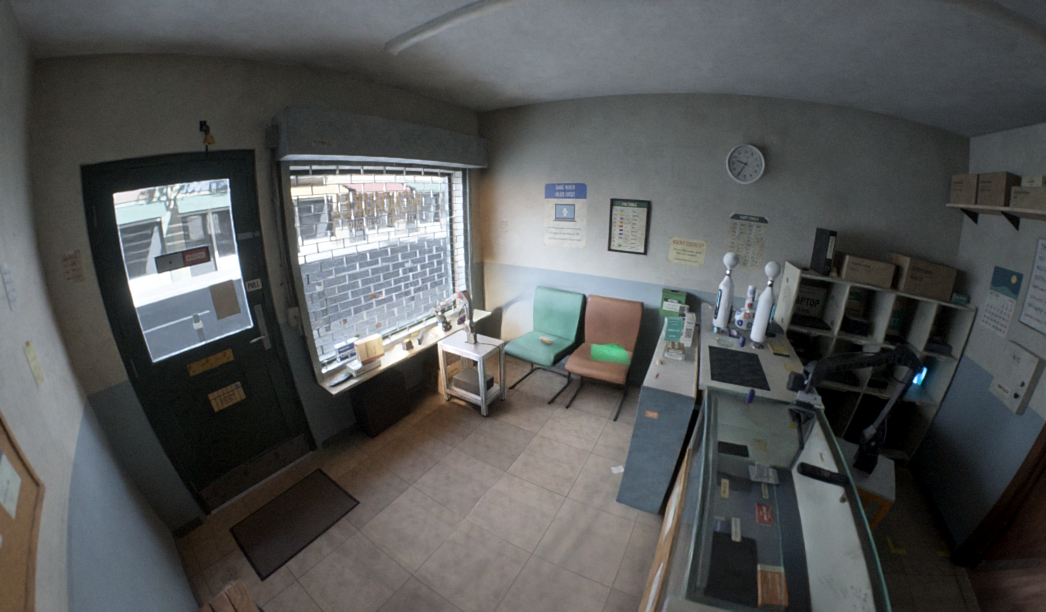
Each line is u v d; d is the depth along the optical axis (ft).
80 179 2.012
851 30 2.442
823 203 5.945
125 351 3.069
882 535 3.529
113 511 1.791
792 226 6.512
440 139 7.611
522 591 4.088
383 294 7.876
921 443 4.549
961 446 3.154
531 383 10.233
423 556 4.592
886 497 2.414
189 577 2.837
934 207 4.274
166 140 3.095
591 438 7.718
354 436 7.422
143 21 1.664
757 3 2.750
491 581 4.245
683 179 7.604
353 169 6.960
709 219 7.562
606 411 8.779
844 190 5.568
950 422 3.708
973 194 3.042
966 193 3.258
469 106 9.152
